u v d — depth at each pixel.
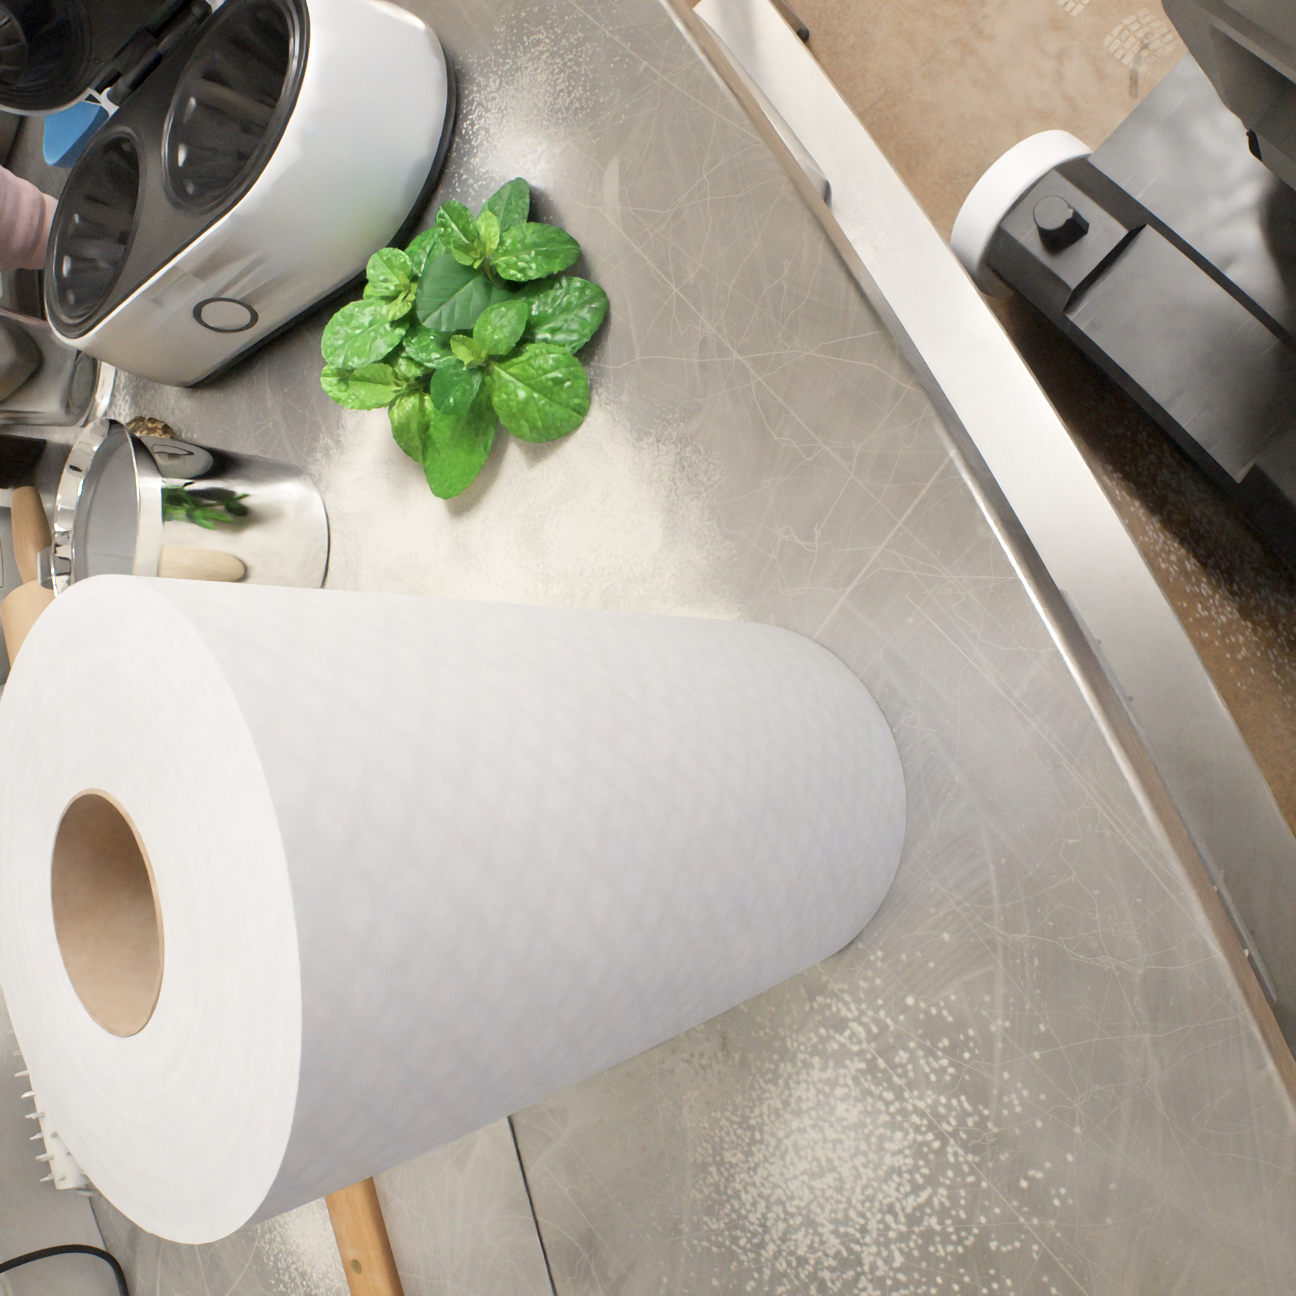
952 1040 0.322
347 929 0.152
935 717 0.329
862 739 0.317
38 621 0.196
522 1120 0.423
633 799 0.216
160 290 0.473
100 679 0.179
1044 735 0.310
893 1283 0.328
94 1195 0.610
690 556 0.382
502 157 0.442
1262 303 0.895
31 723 0.197
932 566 0.331
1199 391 0.912
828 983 0.347
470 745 0.186
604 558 0.404
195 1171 0.162
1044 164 0.994
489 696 0.199
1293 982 0.843
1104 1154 0.292
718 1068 0.371
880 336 0.343
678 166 0.390
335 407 0.501
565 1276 0.409
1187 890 0.284
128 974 0.196
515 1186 0.422
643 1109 0.389
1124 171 0.968
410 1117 0.171
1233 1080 0.272
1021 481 1.002
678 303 0.388
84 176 0.527
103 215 0.544
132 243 0.478
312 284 0.482
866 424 0.345
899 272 1.076
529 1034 0.190
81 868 0.196
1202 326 0.909
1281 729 1.029
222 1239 0.559
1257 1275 0.263
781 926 0.271
